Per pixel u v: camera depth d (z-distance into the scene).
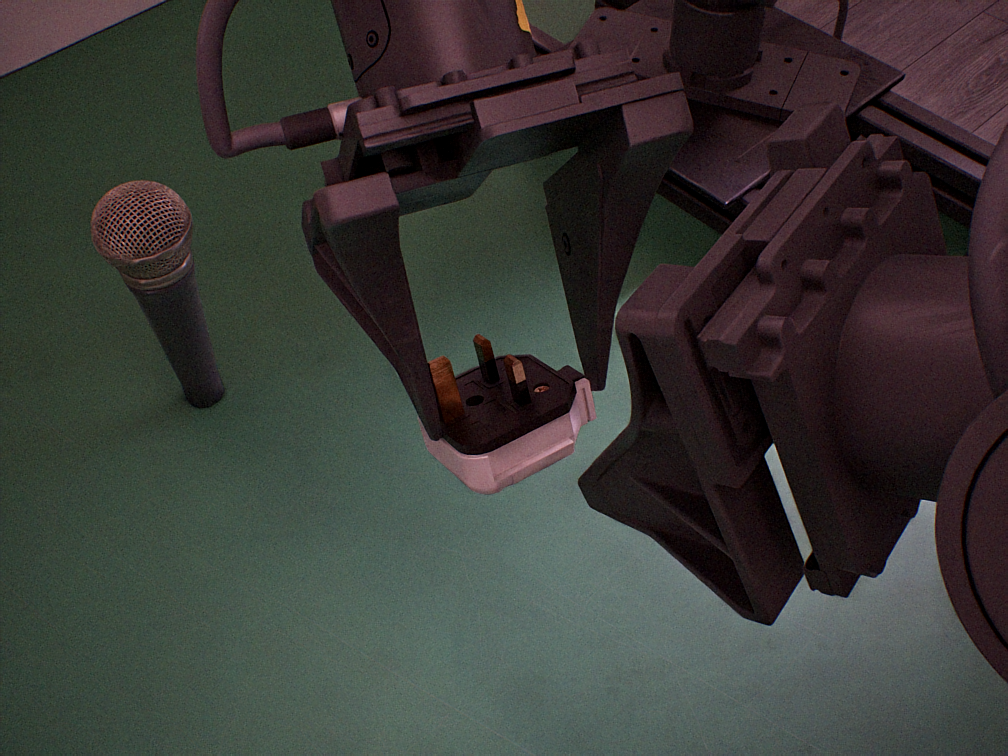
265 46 0.917
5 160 0.834
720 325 0.235
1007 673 0.165
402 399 0.682
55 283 0.752
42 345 0.717
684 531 0.320
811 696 0.557
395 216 0.303
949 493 0.166
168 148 0.838
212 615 0.593
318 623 0.589
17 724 0.558
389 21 0.325
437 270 0.750
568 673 0.568
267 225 0.782
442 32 0.322
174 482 0.648
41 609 0.598
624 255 0.360
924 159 0.756
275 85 0.883
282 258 0.761
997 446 0.160
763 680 0.562
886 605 0.587
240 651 0.580
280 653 0.579
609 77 0.315
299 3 0.955
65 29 0.913
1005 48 2.151
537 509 0.630
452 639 0.581
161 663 0.577
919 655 0.569
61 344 0.717
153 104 0.872
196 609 0.596
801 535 0.614
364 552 0.615
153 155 0.833
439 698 0.561
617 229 0.351
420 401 0.372
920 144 0.757
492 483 0.378
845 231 0.254
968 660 0.566
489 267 0.750
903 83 2.091
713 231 0.767
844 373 0.247
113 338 0.719
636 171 0.329
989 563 0.164
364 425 0.670
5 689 0.570
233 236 0.776
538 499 0.634
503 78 0.302
